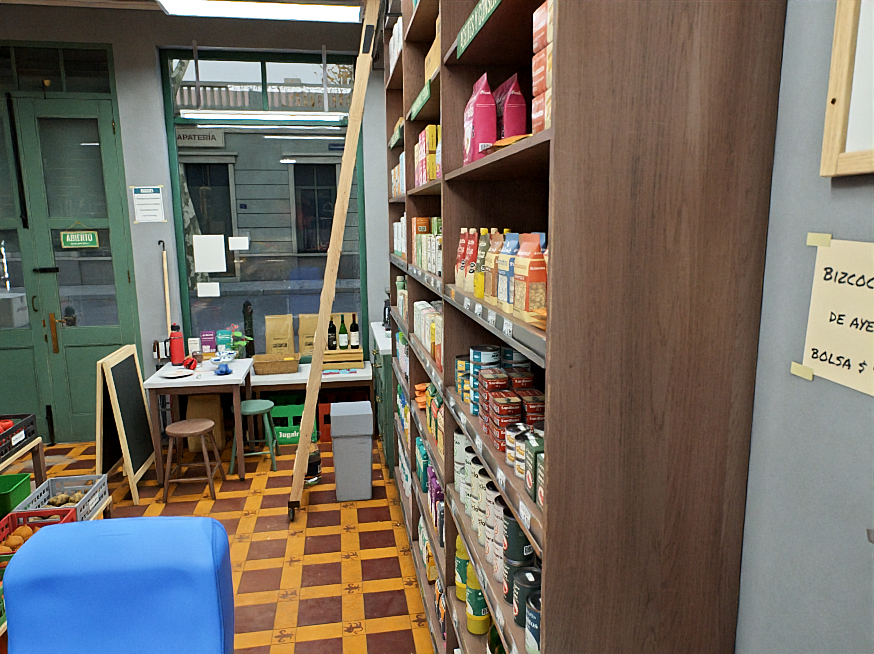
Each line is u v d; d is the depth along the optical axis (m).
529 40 1.616
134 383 4.175
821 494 0.921
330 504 3.886
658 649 1.116
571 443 1.020
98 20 4.577
